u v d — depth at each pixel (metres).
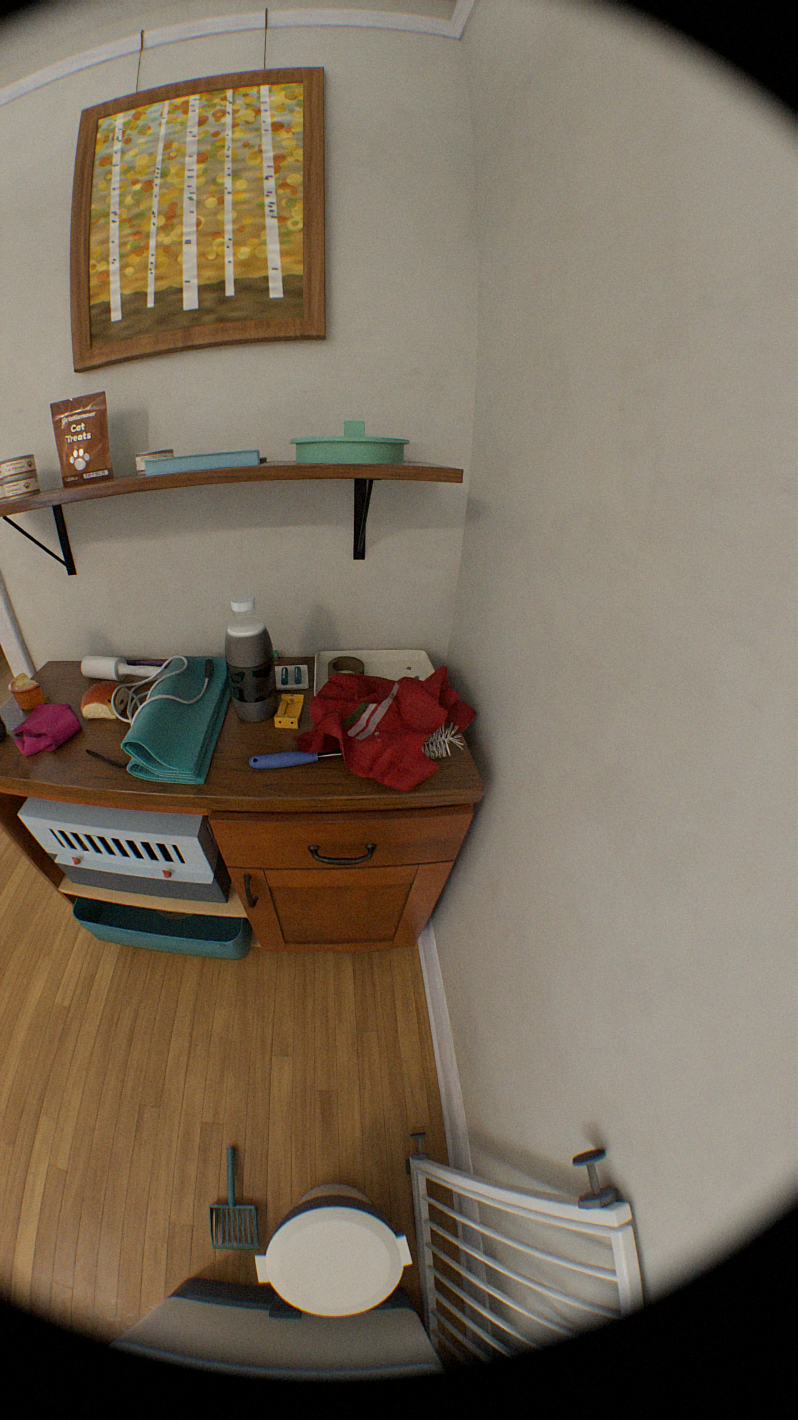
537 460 0.438
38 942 0.874
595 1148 0.167
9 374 0.522
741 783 0.173
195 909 0.791
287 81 0.240
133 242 0.418
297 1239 0.206
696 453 0.197
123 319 0.498
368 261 0.477
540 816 0.456
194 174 0.355
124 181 0.341
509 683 0.568
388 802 0.542
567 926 0.356
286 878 0.650
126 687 0.773
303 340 0.555
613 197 0.162
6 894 0.990
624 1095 0.176
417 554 0.768
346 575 0.789
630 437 0.266
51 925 0.936
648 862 0.254
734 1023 0.115
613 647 0.328
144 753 0.536
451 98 0.261
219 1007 0.807
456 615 0.815
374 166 0.368
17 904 0.969
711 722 0.207
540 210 0.267
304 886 0.668
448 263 0.473
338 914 0.760
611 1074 0.205
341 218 0.431
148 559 0.756
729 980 0.136
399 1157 0.463
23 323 0.472
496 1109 0.382
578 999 0.298
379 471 0.469
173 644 0.862
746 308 0.109
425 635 0.865
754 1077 0.076
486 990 0.536
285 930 0.811
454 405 0.616
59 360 0.527
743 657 0.179
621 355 0.246
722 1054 0.110
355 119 0.306
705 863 0.192
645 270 0.177
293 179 0.378
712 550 0.200
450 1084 0.570
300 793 0.541
